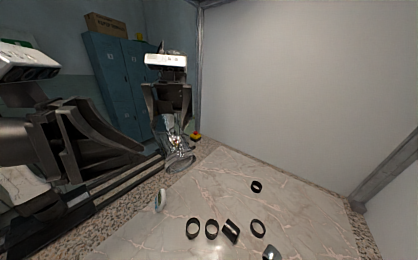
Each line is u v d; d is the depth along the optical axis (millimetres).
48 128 137
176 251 390
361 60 446
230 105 843
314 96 559
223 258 383
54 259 357
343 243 439
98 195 526
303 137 641
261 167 773
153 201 531
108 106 1910
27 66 105
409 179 422
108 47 1516
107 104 1905
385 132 469
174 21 1716
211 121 1002
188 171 702
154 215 481
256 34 614
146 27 2096
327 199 597
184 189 594
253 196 585
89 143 151
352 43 445
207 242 416
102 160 161
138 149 228
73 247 383
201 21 750
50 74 144
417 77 391
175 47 1868
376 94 451
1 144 114
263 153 814
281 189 632
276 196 593
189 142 985
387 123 459
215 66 812
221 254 391
